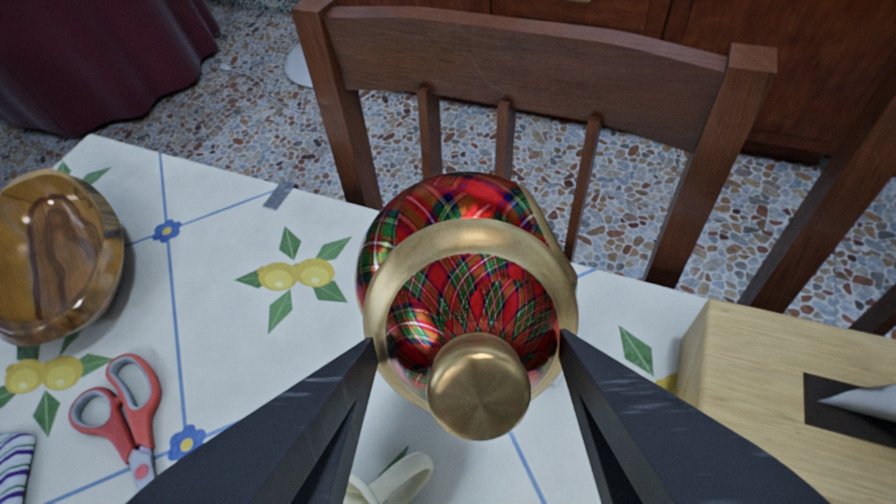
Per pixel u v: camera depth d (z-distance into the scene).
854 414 0.308
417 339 0.118
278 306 0.491
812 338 0.338
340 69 0.502
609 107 0.432
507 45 0.424
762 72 0.339
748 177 1.443
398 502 0.359
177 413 0.441
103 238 0.502
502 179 0.159
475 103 1.755
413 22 0.442
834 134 1.291
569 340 0.121
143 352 0.480
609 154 1.556
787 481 0.070
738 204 1.395
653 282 0.523
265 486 0.079
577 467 0.378
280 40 2.145
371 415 0.419
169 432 0.432
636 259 1.334
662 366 0.414
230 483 0.079
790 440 0.304
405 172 1.615
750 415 0.315
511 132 0.506
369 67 0.493
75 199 0.568
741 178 1.444
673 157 1.519
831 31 1.104
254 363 0.459
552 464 0.382
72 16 1.607
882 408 0.290
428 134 0.527
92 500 0.407
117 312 0.510
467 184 0.153
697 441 0.080
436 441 0.401
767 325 0.346
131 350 0.483
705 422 0.084
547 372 0.135
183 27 1.957
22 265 0.531
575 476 0.375
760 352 0.336
